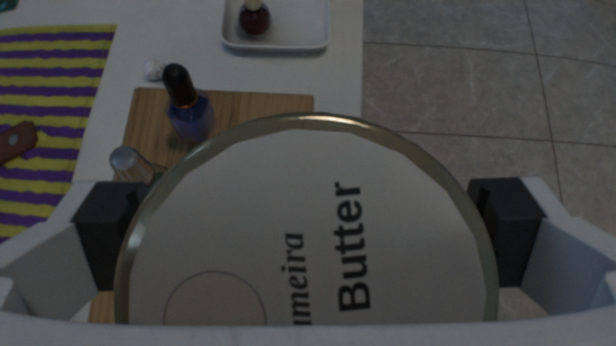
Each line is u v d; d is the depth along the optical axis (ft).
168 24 1.692
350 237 0.262
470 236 0.264
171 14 1.711
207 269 0.260
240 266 0.261
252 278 0.261
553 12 4.932
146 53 1.639
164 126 1.190
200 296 0.261
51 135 1.496
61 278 0.274
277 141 0.257
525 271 0.295
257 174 0.258
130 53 1.639
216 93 1.231
